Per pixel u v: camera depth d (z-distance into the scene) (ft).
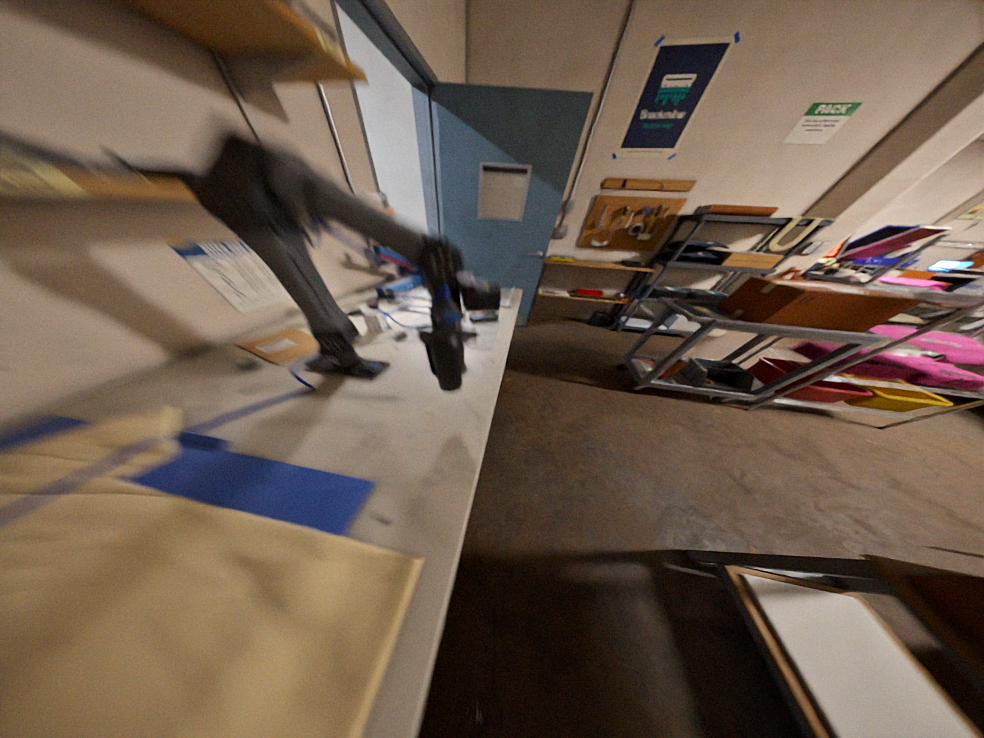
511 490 3.380
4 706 0.498
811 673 1.805
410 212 7.664
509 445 4.059
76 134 1.168
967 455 4.365
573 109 4.248
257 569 0.709
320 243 2.651
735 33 4.230
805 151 5.162
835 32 4.059
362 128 2.842
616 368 6.460
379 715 0.532
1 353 1.119
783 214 6.051
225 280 1.887
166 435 1.088
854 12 3.898
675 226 6.670
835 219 5.642
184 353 1.753
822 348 4.419
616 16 4.307
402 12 3.011
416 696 0.555
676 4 4.117
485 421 1.326
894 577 1.438
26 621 0.599
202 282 1.757
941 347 3.583
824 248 6.033
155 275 1.526
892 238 9.269
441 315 0.972
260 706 0.520
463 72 5.044
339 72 1.661
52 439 1.055
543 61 4.846
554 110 4.264
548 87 5.103
